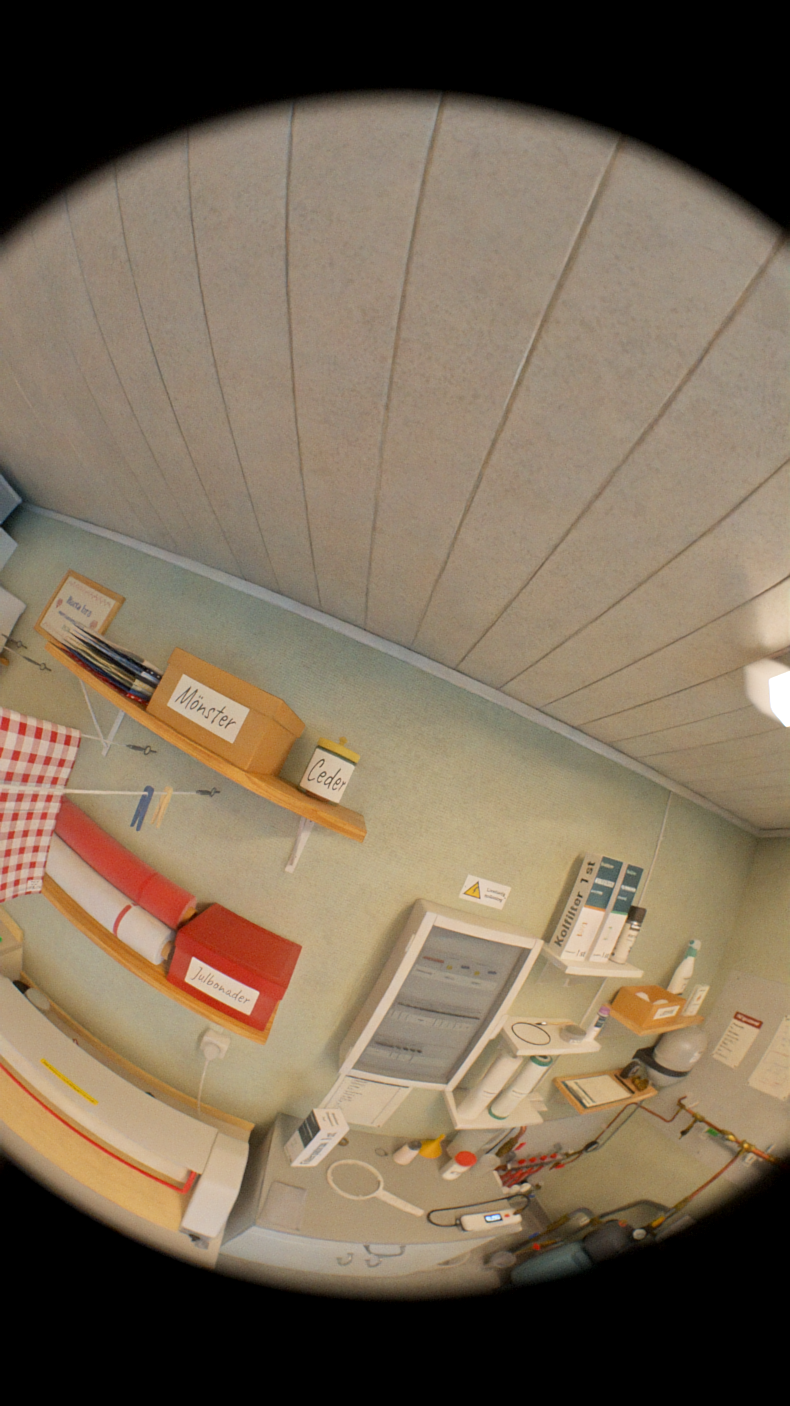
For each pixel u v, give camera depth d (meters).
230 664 0.780
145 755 0.695
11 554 0.764
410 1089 0.523
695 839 0.807
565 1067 0.564
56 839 0.465
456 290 0.141
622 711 0.651
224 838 0.677
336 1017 0.586
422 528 0.446
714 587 0.284
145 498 0.595
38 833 0.339
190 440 0.395
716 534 0.229
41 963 0.445
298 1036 0.554
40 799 0.342
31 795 0.320
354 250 0.115
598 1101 0.389
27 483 0.649
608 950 0.588
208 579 0.830
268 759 0.588
